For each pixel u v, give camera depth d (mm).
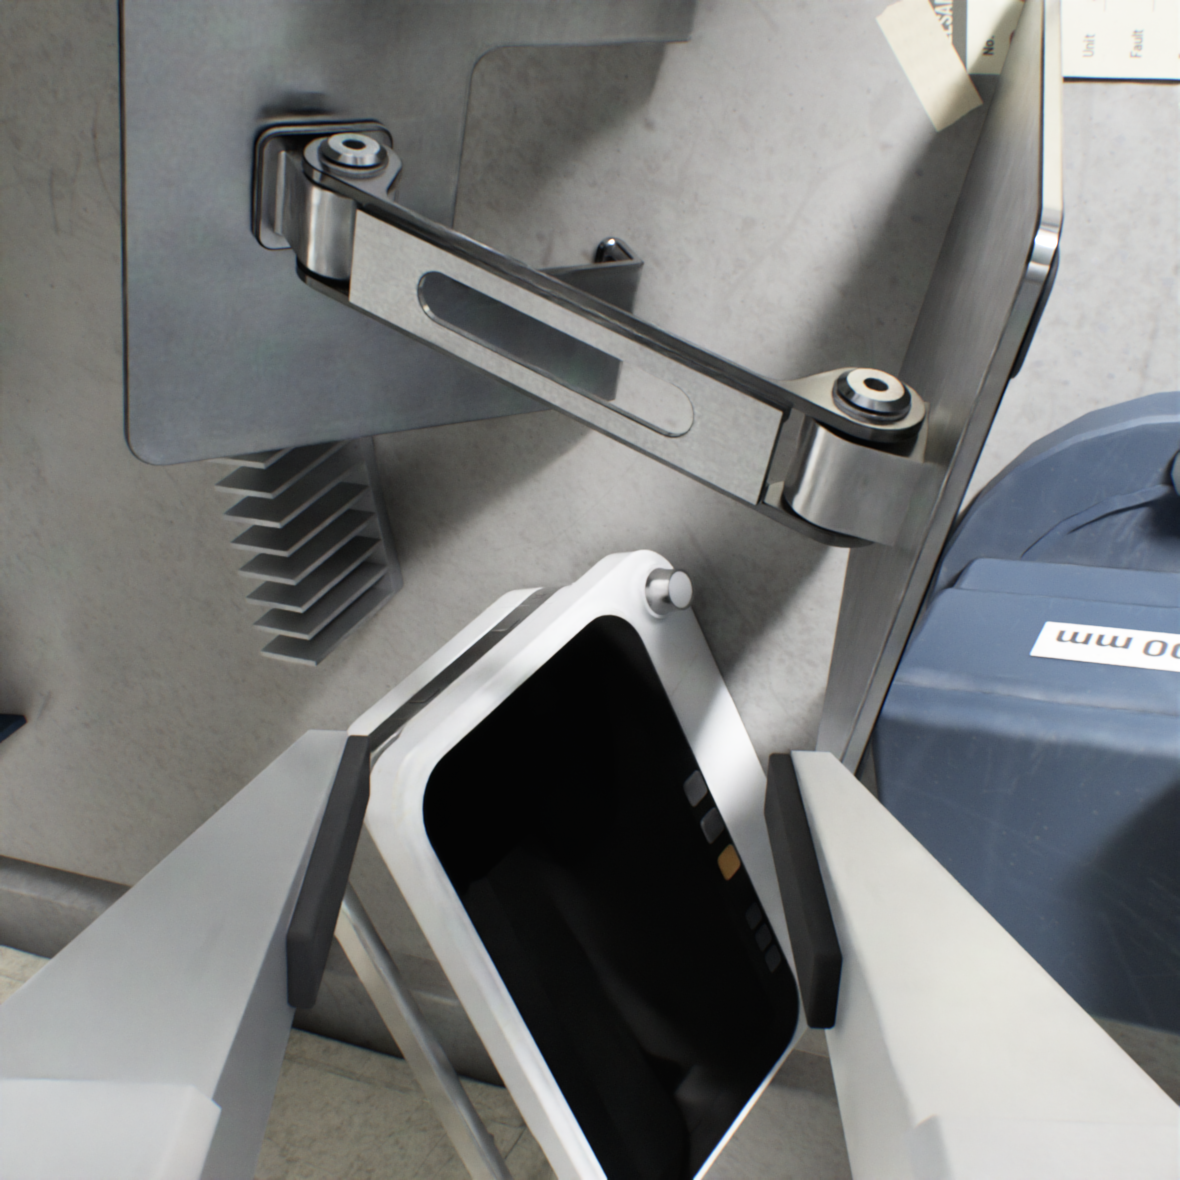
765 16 387
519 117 432
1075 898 354
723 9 391
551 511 496
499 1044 426
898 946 112
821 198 404
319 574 512
